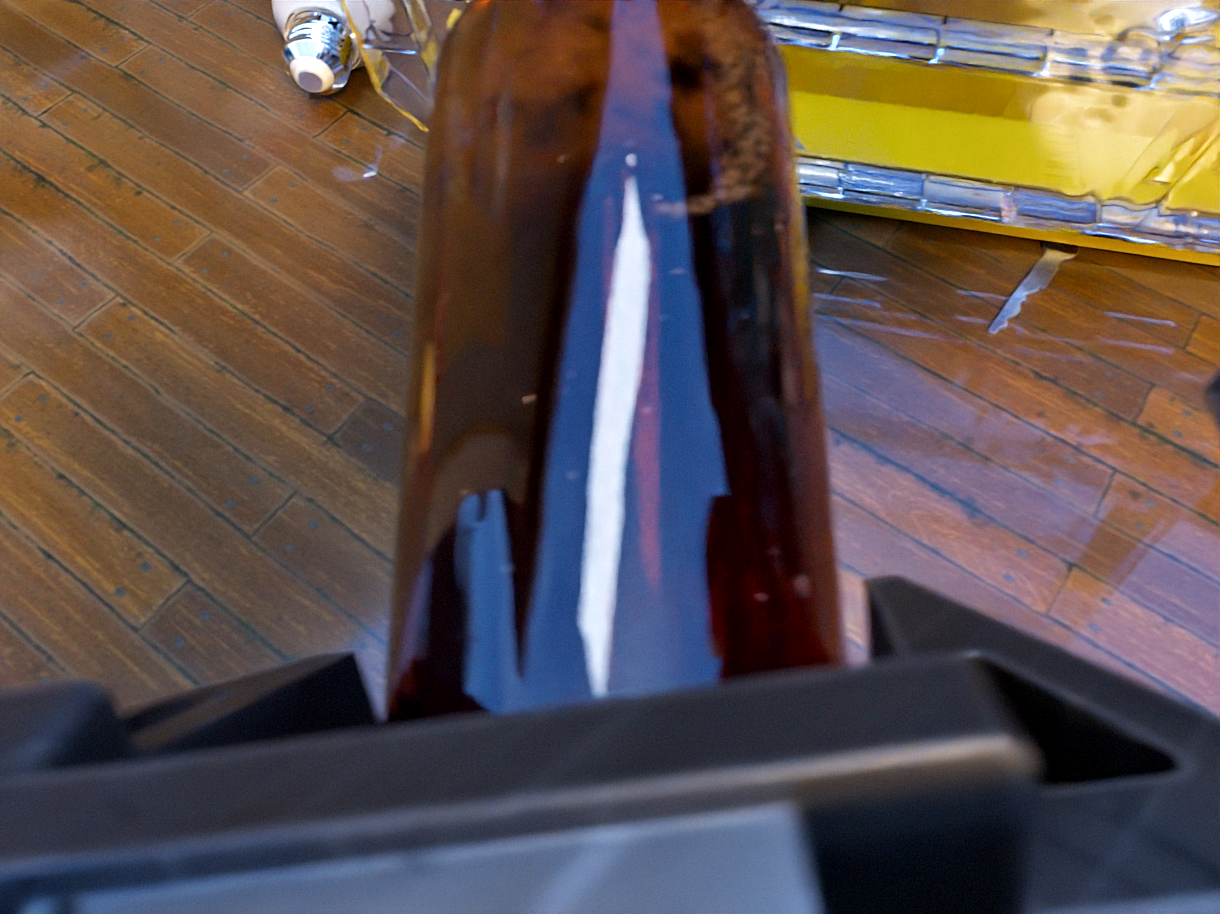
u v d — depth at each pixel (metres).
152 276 0.335
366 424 0.302
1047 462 0.295
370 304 0.328
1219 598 0.271
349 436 0.300
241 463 0.295
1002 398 0.307
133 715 0.082
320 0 0.352
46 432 0.301
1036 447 0.297
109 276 0.335
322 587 0.274
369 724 0.106
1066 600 0.271
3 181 0.359
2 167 0.363
